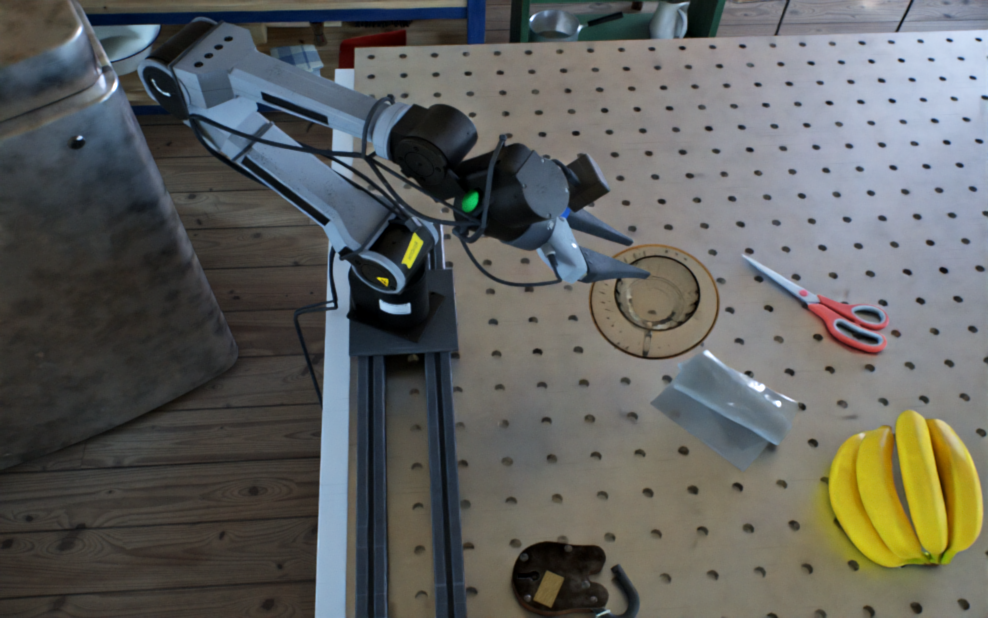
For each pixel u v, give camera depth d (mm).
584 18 2639
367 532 906
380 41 2537
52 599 1713
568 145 1296
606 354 1079
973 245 1201
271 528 1810
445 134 768
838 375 1070
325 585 904
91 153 1353
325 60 2503
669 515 957
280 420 1959
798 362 1080
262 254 2240
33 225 1384
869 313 1127
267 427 1948
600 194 827
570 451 999
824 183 1264
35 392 1681
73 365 1677
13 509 1820
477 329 1096
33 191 1338
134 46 2512
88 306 1582
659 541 939
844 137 1322
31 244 1409
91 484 1857
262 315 2127
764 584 915
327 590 901
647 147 1298
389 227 950
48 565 1752
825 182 1265
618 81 1385
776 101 1367
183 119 871
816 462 1000
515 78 1383
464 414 1024
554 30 2595
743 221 1216
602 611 878
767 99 1369
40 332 1565
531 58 1413
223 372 2029
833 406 1044
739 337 1100
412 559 920
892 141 1320
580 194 819
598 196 829
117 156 1387
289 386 2012
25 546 1774
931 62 1435
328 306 1114
